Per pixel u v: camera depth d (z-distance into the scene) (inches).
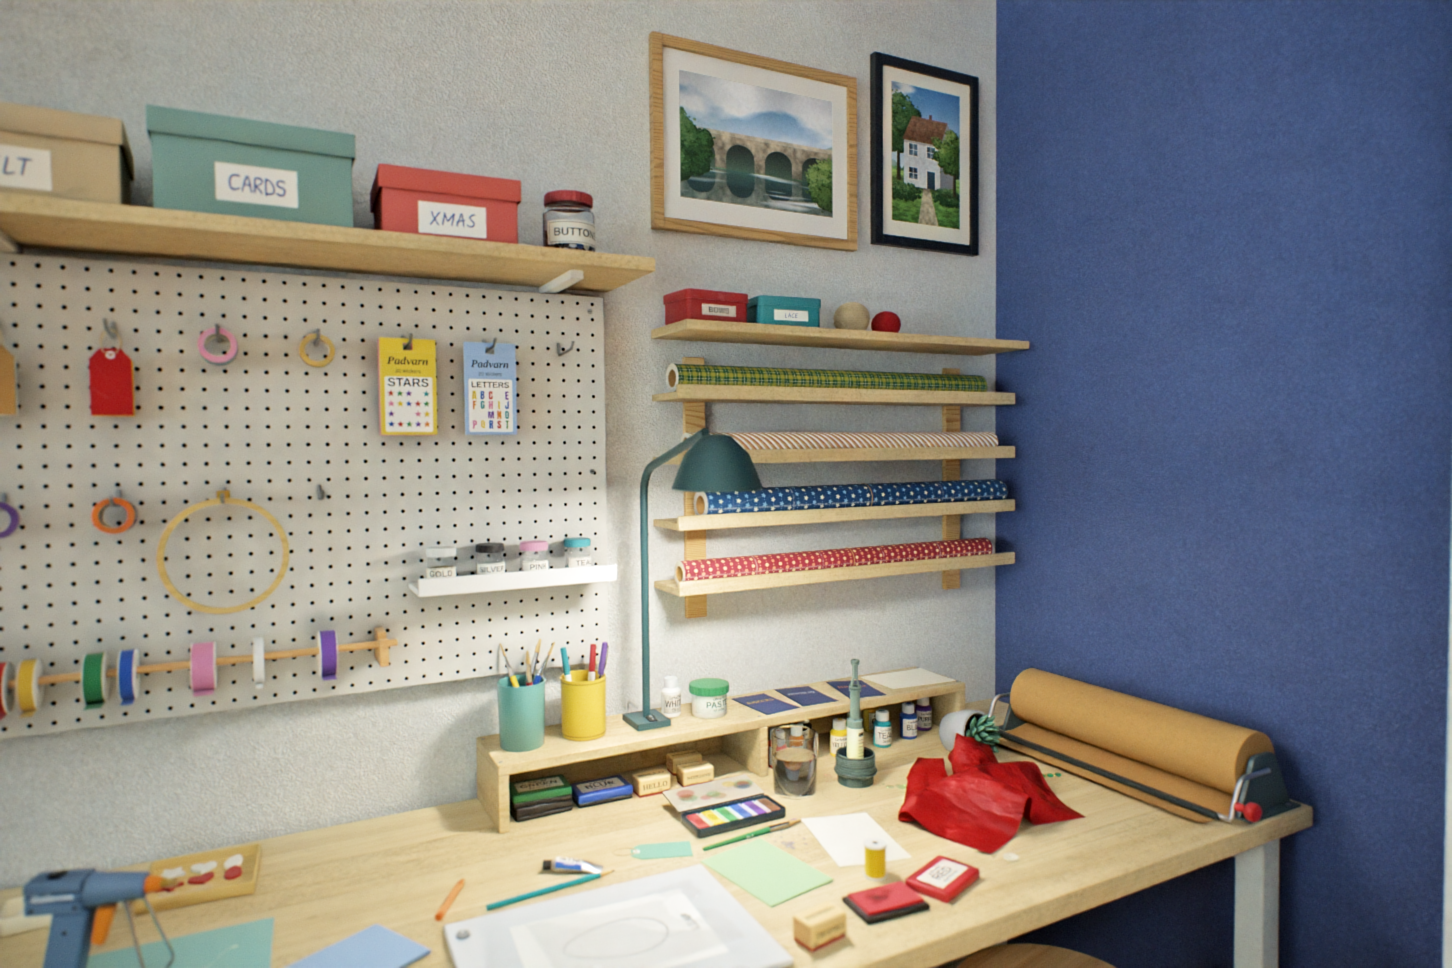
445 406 52.86
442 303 52.62
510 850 47.98
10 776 44.72
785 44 65.07
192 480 46.83
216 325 44.54
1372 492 50.37
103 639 45.17
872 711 66.75
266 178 42.94
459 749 55.24
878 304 69.70
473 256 47.43
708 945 38.03
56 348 43.95
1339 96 51.39
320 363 47.90
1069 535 69.27
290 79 49.85
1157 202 61.86
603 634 57.96
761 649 65.44
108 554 45.18
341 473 50.25
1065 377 69.24
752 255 64.22
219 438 47.37
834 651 68.57
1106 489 66.14
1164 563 62.05
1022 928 41.47
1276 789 52.54
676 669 62.19
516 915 40.62
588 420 57.10
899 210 69.92
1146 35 62.31
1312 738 53.57
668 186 60.50
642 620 56.87
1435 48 47.19
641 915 40.50
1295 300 53.83
